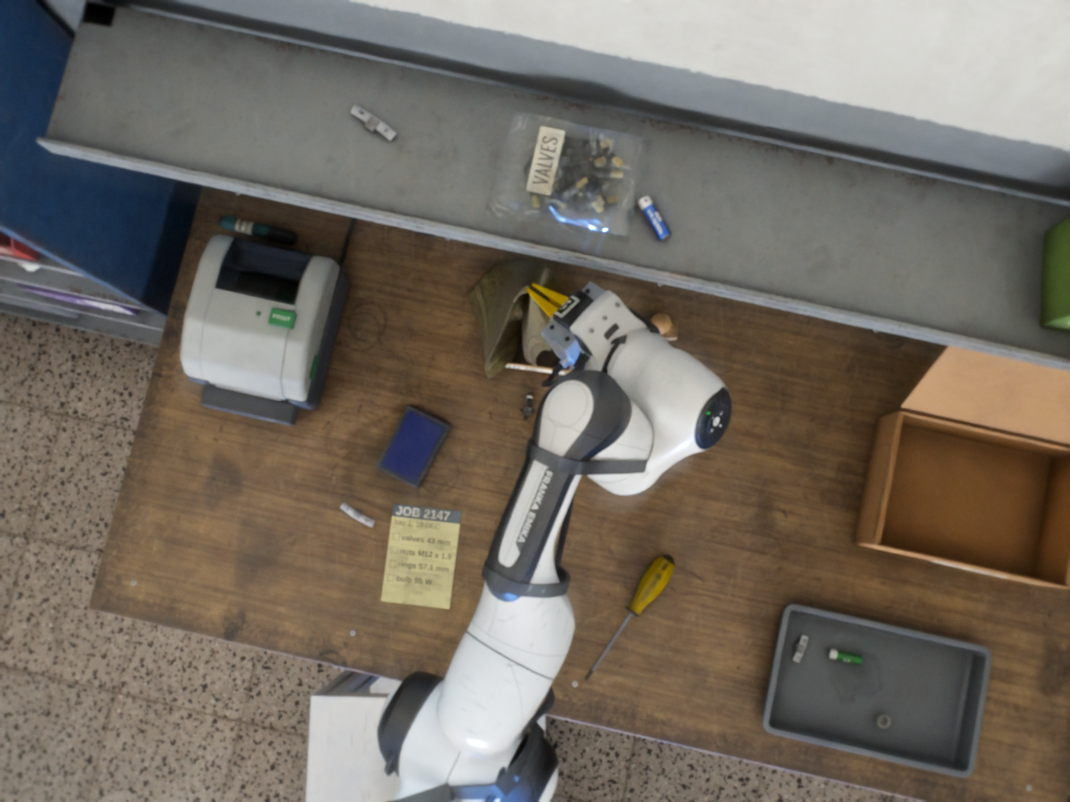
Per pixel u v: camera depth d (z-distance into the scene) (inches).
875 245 44.25
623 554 62.92
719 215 44.45
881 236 44.30
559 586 43.44
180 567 62.97
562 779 94.65
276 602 62.68
